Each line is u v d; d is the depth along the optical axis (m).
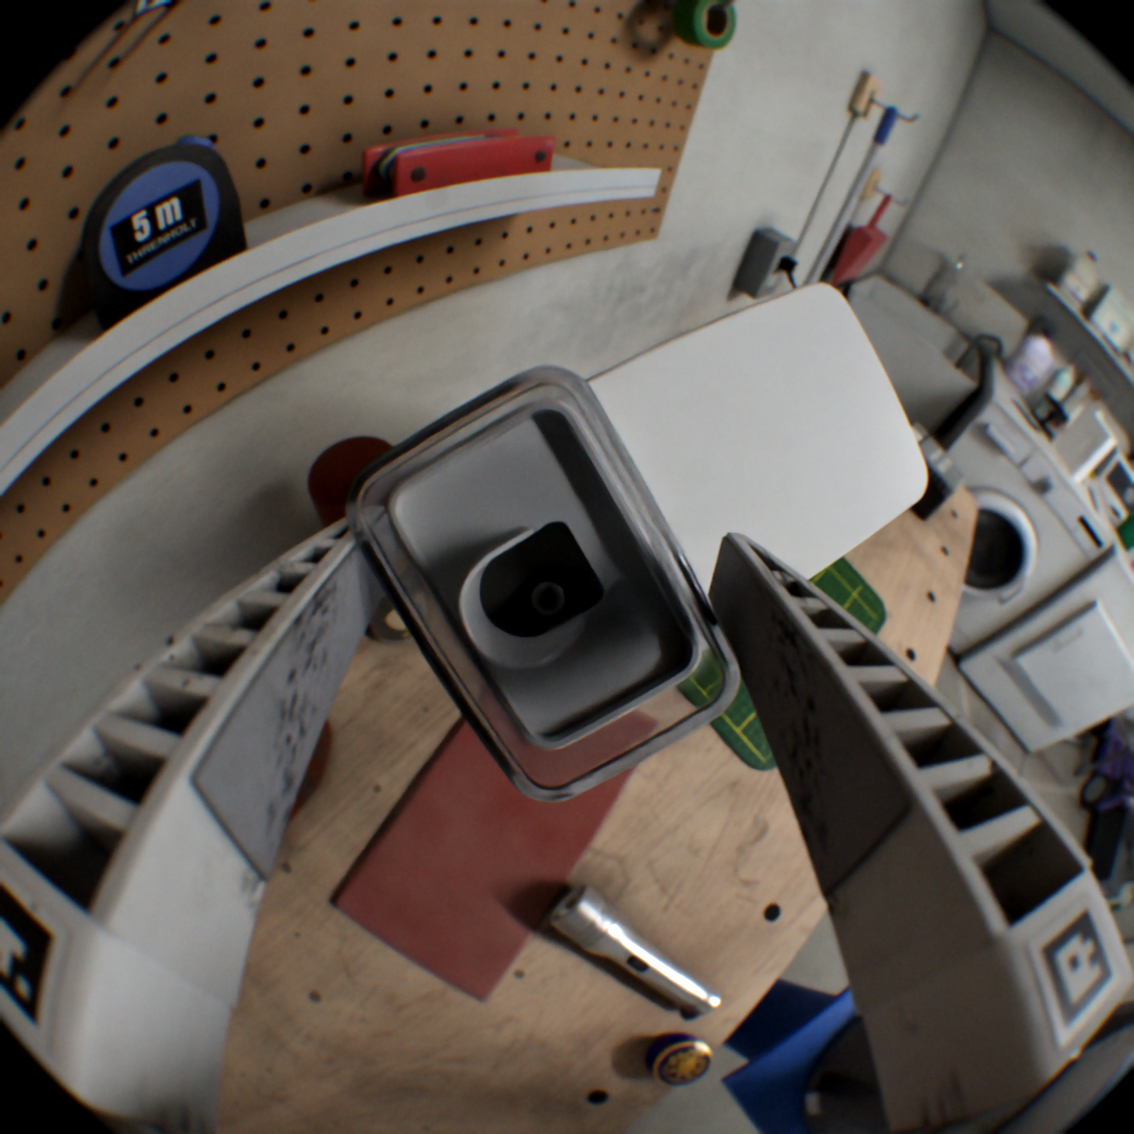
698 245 0.552
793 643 0.075
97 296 0.086
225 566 0.341
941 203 1.161
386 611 0.365
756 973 0.319
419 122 0.182
